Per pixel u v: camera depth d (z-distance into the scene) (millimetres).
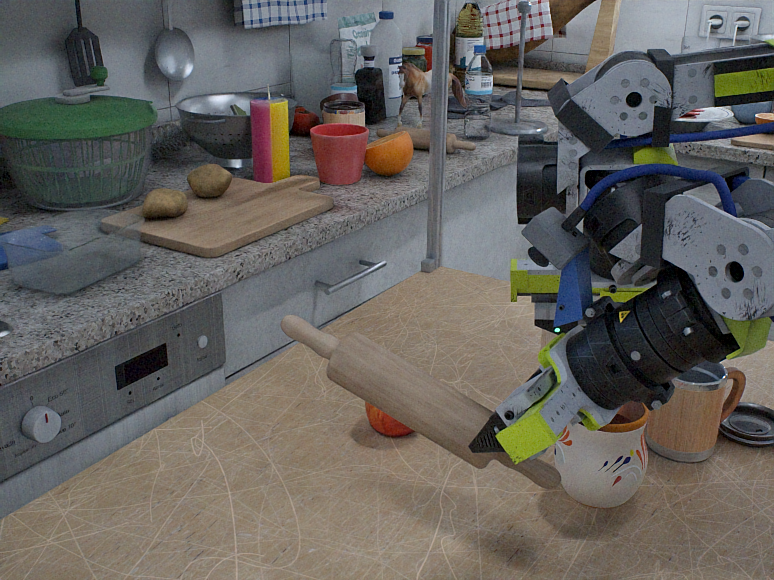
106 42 1780
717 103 670
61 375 1118
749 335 531
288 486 941
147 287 1219
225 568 823
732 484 953
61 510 900
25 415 1085
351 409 1089
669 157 699
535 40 2641
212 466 974
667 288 549
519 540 864
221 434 1034
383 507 909
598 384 583
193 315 1288
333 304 1605
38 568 820
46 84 1691
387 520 890
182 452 998
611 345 568
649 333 557
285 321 696
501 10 2641
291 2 2102
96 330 1119
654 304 558
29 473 1116
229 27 2045
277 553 842
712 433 979
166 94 1936
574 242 589
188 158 1861
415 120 2230
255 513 898
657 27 2616
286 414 1076
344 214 1525
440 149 1444
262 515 895
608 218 569
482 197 1989
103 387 1179
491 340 1270
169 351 1265
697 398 954
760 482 957
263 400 1107
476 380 1160
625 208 563
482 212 2005
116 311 1145
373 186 1684
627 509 911
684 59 703
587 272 602
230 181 1537
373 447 1012
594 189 579
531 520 893
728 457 1001
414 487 942
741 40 2500
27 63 1649
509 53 2691
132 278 1249
